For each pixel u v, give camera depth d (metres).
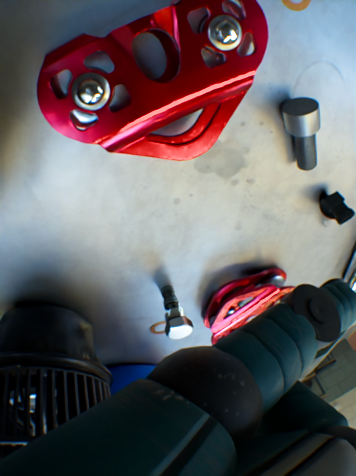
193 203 0.227
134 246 0.240
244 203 0.241
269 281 0.308
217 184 0.220
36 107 0.145
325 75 0.174
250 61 0.123
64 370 0.195
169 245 0.250
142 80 0.119
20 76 0.129
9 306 0.248
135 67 0.114
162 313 0.319
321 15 0.140
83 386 0.196
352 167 0.247
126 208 0.213
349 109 0.200
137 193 0.207
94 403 0.192
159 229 0.235
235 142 0.199
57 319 0.235
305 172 0.236
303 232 0.293
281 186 0.239
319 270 0.362
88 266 0.241
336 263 0.366
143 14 0.125
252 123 0.191
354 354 3.741
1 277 0.222
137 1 0.119
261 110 0.185
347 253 0.358
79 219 0.207
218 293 0.295
